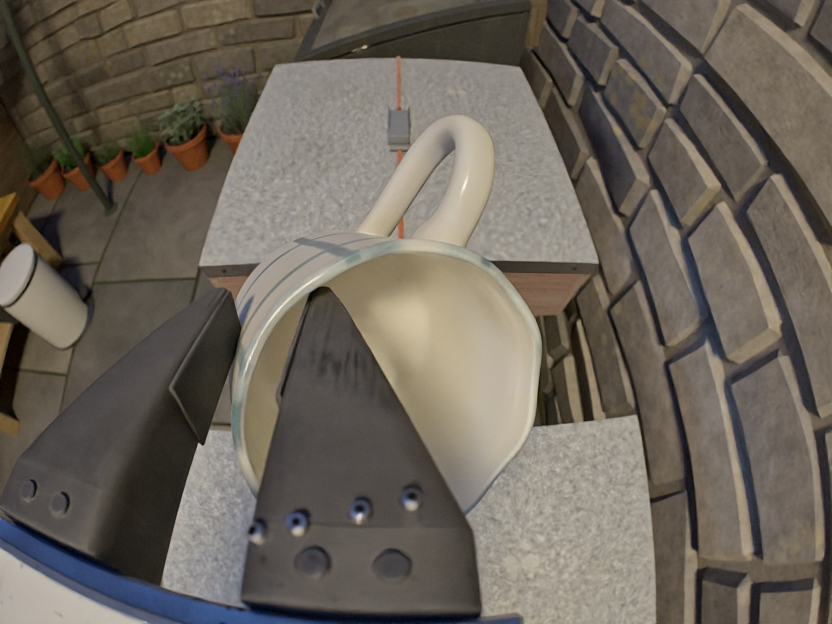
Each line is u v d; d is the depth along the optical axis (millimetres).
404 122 556
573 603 296
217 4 1149
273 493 51
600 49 735
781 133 322
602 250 888
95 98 1361
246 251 451
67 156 1416
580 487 351
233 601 277
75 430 53
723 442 465
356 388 70
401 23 733
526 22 717
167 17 1130
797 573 262
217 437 350
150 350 75
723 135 442
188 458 73
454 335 170
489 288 121
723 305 479
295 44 1416
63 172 1478
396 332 195
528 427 131
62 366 1178
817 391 299
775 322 382
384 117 583
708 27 399
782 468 339
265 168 518
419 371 193
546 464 362
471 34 753
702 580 453
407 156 133
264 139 548
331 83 629
